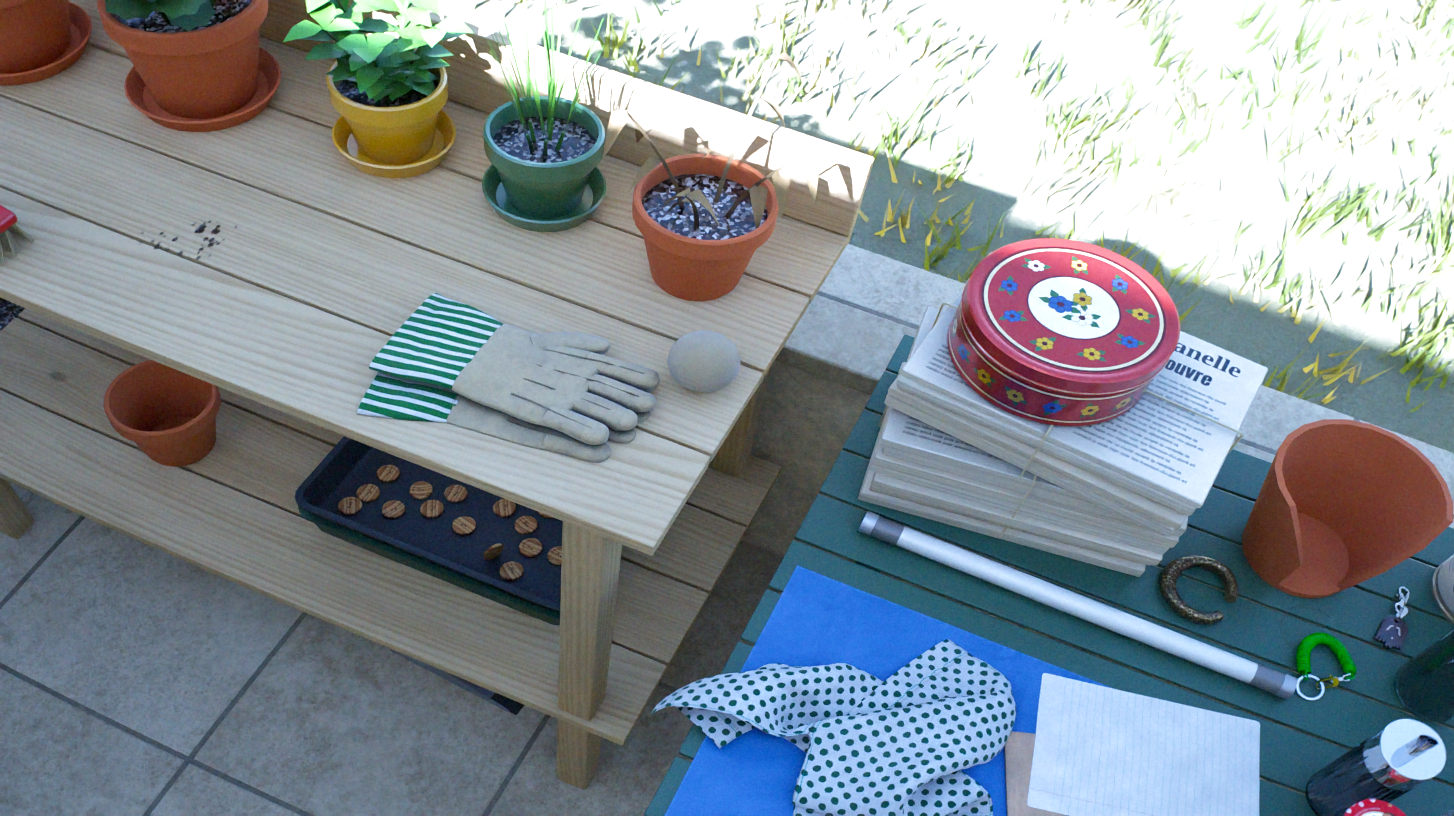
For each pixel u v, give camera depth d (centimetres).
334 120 148.1
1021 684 125.3
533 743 188.7
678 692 119.5
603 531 117.7
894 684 122.7
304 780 181.6
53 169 138.7
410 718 189.1
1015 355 115.5
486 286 134.4
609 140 123.7
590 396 123.4
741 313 135.6
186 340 125.8
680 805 114.2
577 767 177.5
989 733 118.7
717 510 183.1
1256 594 134.8
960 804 114.7
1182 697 126.2
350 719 188.1
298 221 137.5
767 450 190.0
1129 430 121.6
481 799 182.6
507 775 185.3
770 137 137.2
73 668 188.0
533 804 183.0
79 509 172.5
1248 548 136.4
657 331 133.0
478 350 125.8
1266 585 135.6
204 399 178.7
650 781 186.9
